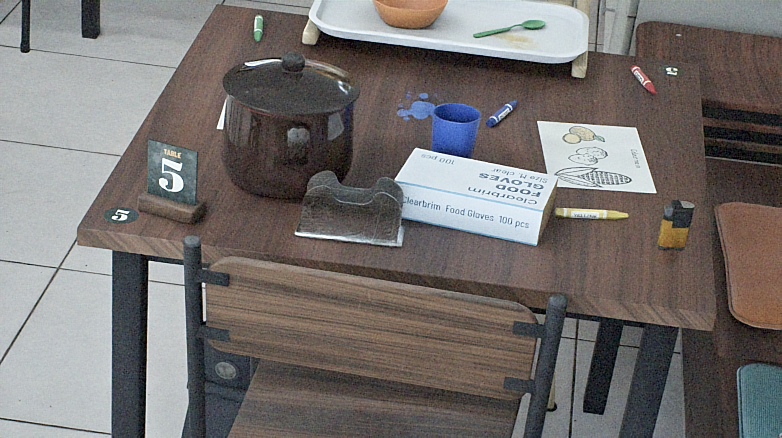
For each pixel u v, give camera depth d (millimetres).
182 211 2098
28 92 4009
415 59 2624
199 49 2586
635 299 2040
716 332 2523
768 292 2557
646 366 2126
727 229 2743
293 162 2126
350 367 1995
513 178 2170
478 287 2049
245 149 2143
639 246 2157
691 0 3436
